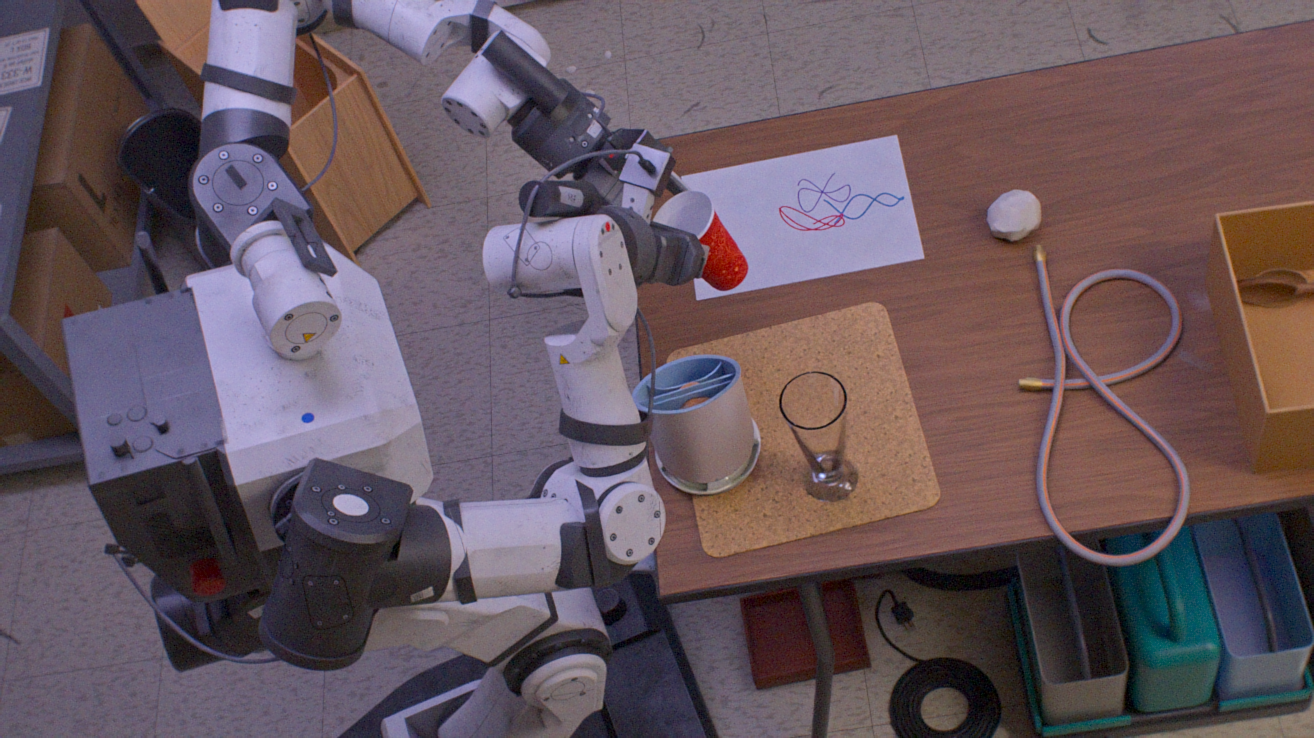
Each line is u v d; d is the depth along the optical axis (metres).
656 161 1.625
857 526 1.910
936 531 1.887
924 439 1.951
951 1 3.374
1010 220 2.046
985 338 2.014
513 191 3.321
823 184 2.189
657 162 1.624
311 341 1.449
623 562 1.545
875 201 2.158
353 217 3.222
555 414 3.012
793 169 2.213
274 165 1.636
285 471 1.461
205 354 1.514
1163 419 1.909
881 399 1.991
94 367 1.507
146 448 1.452
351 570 1.385
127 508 1.475
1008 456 1.921
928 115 2.219
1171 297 1.981
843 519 1.914
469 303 3.188
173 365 1.506
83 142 3.130
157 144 3.226
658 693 2.475
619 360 1.553
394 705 2.571
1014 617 2.545
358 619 1.422
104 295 3.177
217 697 2.829
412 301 3.218
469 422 3.038
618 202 1.762
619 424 1.550
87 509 3.096
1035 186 2.122
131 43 3.623
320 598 1.393
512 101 1.721
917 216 2.132
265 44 1.698
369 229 3.274
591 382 1.532
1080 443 1.912
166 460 1.446
